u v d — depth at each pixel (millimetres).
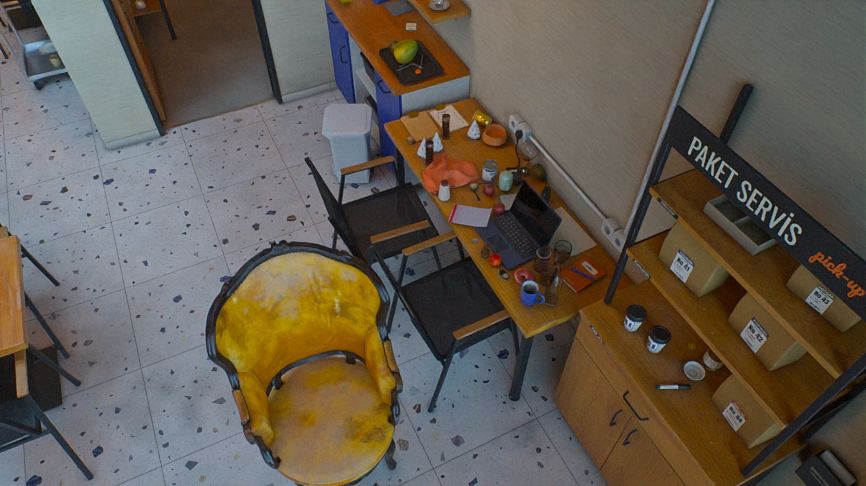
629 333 2503
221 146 4589
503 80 3386
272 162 4483
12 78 5104
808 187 1870
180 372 3383
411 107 3713
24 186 4295
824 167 1800
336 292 2647
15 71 5167
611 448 2774
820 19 1663
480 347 3507
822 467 2132
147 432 3162
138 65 4308
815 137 1794
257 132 4697
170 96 4972
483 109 3715
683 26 2103
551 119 3071
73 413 3223
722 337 2053
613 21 2415
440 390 3115
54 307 3649
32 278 3784
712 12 1975
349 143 4043
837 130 1725
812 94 1757
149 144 4594
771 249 1884
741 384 2159
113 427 3177
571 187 3115
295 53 4681
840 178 1765
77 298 3692
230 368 2469
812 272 1593
